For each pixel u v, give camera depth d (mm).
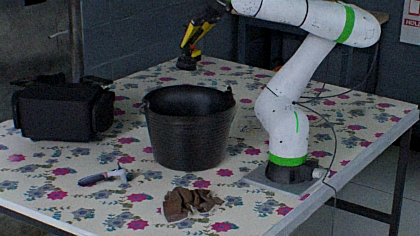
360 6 4758
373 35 2395
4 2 3052
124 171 2412
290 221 2284
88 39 3529
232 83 3460
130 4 3742
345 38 2370
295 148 2442
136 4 3784
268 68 5250
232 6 2362
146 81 3404
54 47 3365
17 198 2296
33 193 2333
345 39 2375
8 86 3178
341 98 3367
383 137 2972
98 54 3618
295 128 2411
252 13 2225
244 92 3354
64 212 2235
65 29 3354
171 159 2520
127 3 3720
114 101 3137
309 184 2491
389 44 4749
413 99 4797
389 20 4694
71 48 3463
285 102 2494
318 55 2568
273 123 2438
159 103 2666
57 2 3315
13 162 2529
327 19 2311
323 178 2487
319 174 2477
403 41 4669
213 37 4509
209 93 2718
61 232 2220
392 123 3116
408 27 4622
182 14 4170
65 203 2287
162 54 4086
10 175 2437
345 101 3333
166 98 2688
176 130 2448
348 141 2901
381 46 4780
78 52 3490
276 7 2231
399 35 4665
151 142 2559
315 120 3088
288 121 2403
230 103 2654
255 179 2499
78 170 2505
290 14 2266
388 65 4801
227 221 2251
